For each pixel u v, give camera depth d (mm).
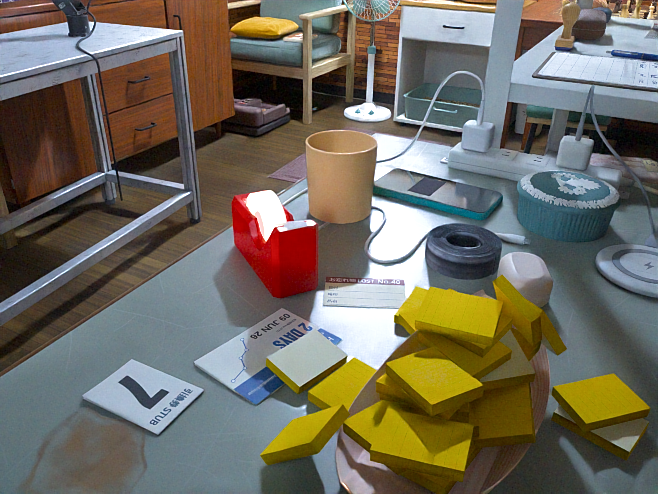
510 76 832
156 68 2515
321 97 3828
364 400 398
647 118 776
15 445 381
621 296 544
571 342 484
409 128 3292
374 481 339
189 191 2153
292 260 517
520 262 534
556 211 618
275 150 2948
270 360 438
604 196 627
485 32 2859
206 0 2680
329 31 3414
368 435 347
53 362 452
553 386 415
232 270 573
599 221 623
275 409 413
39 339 1615
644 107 772
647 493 357
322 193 645
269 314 511
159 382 432
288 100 3753
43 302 1768
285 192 737
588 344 482
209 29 2746
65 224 2212
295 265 521
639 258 589
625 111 785
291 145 3016
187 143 2068
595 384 417
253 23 3297
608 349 477
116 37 1790
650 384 441
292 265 520
